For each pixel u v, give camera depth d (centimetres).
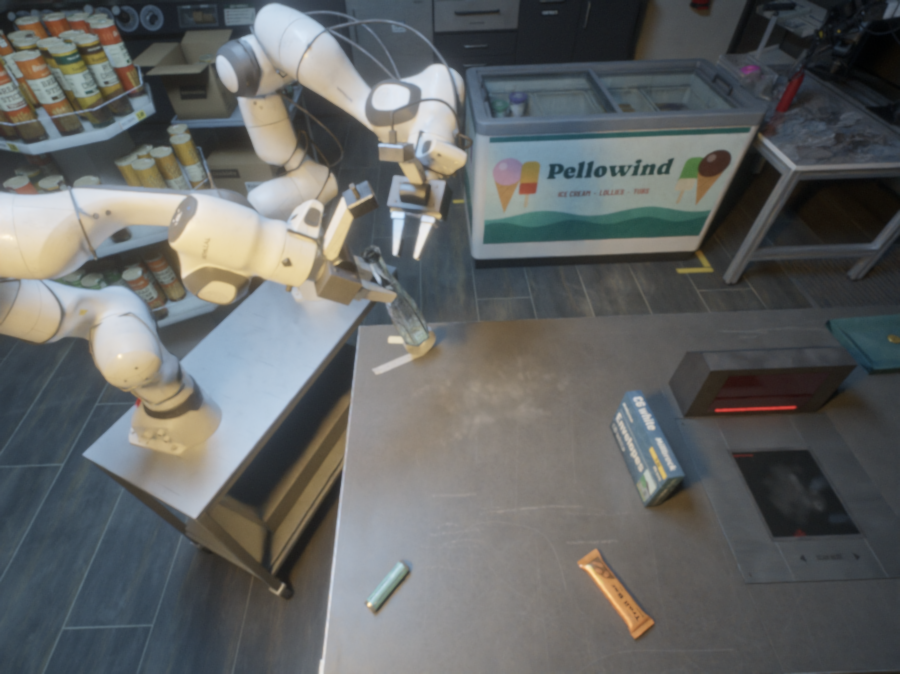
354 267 71.3
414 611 72.3
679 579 74.2
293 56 87.1
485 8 341.3
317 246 69.6
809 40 330.7
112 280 189.2
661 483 75.2
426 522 81.4
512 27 350.8
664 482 74.2
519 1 338.6
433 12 344.0
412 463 89.0
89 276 183.6
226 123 238.3
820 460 87.0
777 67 275.5
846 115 230.7
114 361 83.5
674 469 73.8
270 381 126.3
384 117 80.5
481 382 101.3
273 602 156.6
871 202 293.8
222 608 155.8
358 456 90.3
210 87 228.7
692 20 409.8
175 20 337.3
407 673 67.1
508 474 86.9
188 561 166.2
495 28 351.0
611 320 112.5
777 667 66.3
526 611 71.9
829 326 107.9
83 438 201.3
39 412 211.1
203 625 152.7
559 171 221.6
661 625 70.1
